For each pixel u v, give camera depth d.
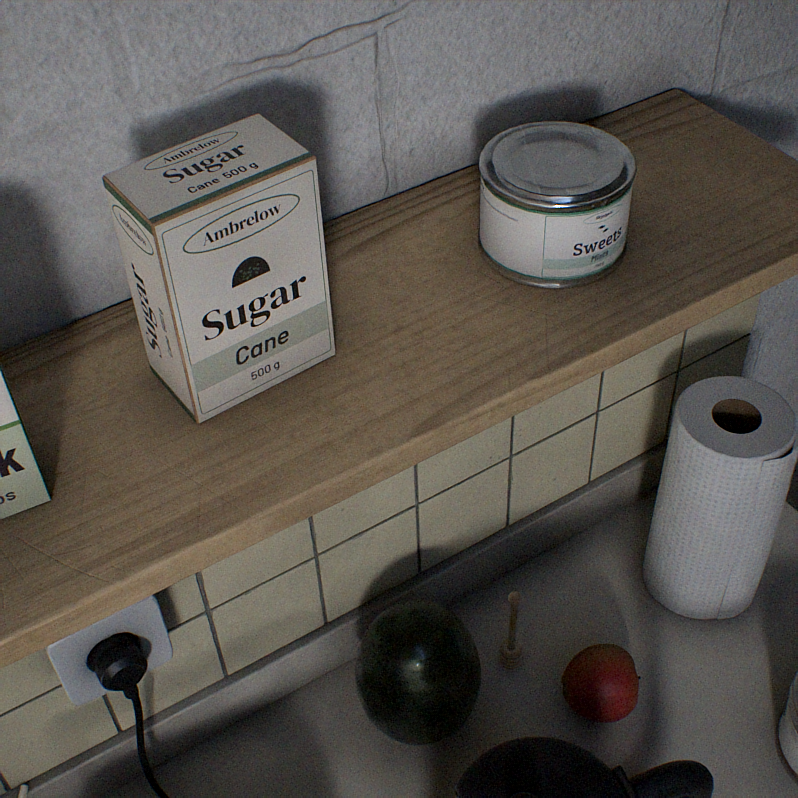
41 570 0.527
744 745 0.964
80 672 0.789
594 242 0.645
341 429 0.587
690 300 0.652
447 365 0.619
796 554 1.109
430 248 0.696
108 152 0.608
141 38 0.578
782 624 1.051
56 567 0.528
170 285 0.527
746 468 0.902
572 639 1.049
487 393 0.602
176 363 0.571
